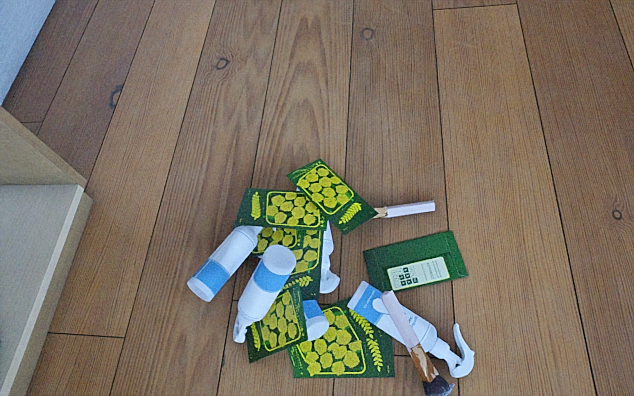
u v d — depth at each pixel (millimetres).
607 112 793
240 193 842
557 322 643
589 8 915
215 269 684
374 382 647
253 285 618
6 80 1094
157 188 881
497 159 785
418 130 842
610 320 633
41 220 780
